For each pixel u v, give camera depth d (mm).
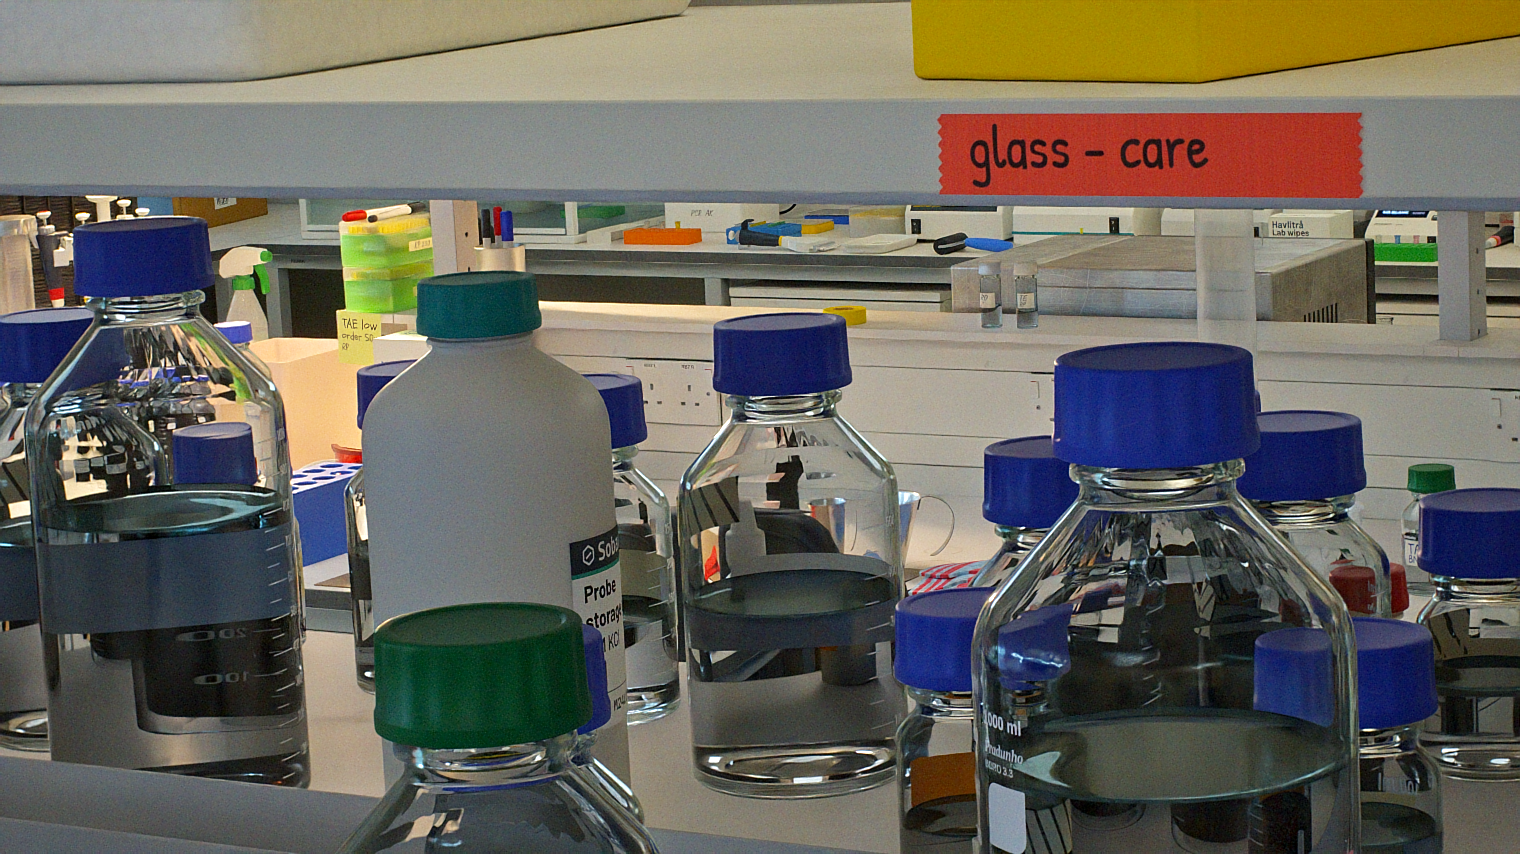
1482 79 710
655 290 8712
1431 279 6995
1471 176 678
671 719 1549
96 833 1313
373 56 929
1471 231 4497
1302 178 694
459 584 1314
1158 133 708
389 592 1331
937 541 4590
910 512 4377
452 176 793
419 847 1331
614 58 904
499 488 1308
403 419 1316
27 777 1422
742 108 754
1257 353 4633
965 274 5003
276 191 1259
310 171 812
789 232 7840
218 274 8365
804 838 1359
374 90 835
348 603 4472
